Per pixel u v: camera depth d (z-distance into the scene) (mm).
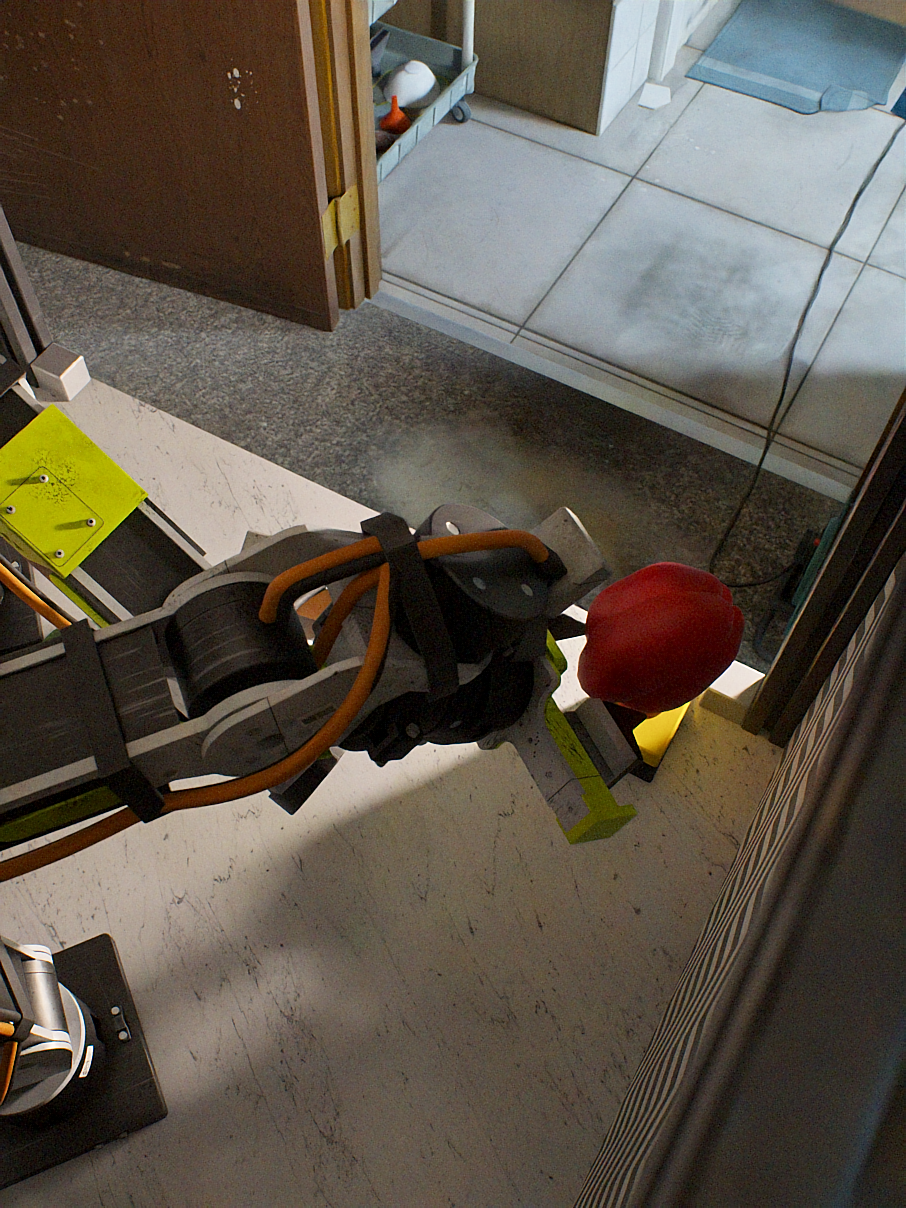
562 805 543
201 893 889
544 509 1961
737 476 2003
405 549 439
